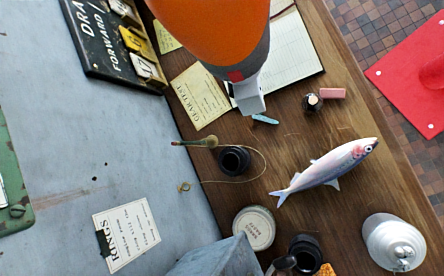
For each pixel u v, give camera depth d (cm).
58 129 30.8
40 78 31.6
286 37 52.9
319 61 51.5
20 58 30.1
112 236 31.1
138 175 41.1
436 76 106.1
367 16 127.9
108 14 52.2
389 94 123.9
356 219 49.7
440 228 45.3
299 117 53.1
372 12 127.1
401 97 122.3
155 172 45.8
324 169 48.8
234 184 57.6
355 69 49.7
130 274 31.1
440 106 117.2
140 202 38.5
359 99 49.5
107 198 33.1
